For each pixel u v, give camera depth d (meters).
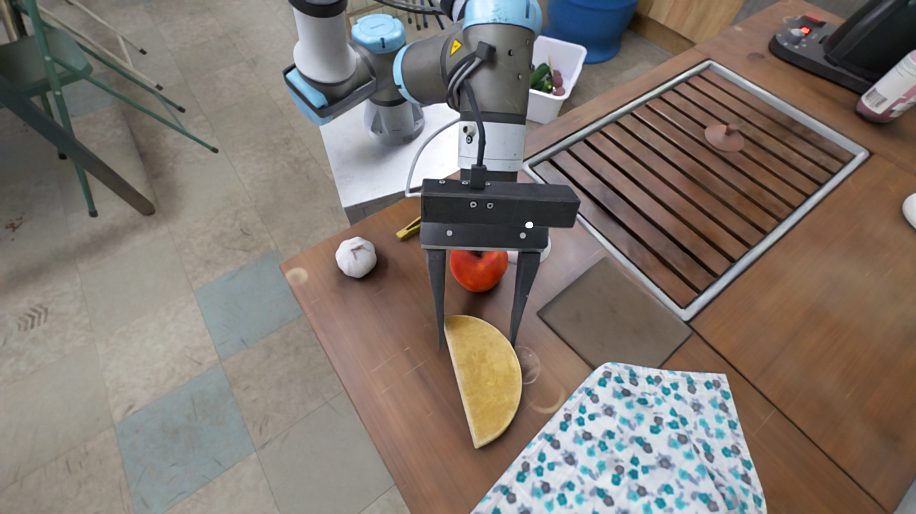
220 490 0.979
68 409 1.069
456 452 0.373
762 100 0.691
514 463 0.369
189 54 1.957
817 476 0.371
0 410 1.063
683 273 0.497
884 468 0.376
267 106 1.763
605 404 0.399
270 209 1.453
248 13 2.178
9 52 1.195
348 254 0.441
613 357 0.423
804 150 0.625
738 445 0.382
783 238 0.521
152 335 1.185
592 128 0.630
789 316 0.459
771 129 0.650
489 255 0.427
